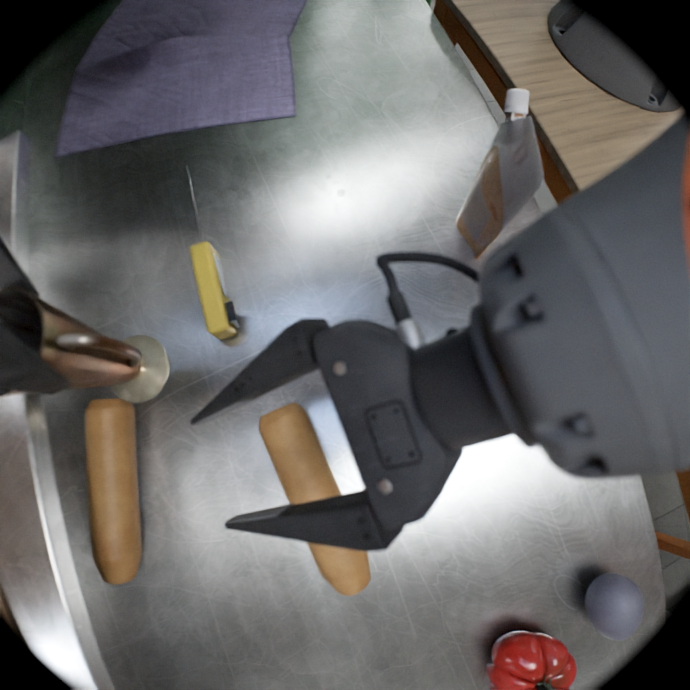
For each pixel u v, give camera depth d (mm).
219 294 384
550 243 106
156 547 376
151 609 364
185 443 394
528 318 109
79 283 432
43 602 236
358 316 412
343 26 488
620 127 408
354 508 182
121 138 467
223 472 388
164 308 422
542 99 418
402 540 369
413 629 353
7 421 261
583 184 395
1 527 247
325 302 416
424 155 444
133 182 454
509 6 450
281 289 420
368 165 444
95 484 340
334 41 483
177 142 462
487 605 354
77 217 449
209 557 373
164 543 377
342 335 169
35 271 439
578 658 337
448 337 152
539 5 452
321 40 484
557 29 425
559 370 98
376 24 487
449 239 423
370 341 162
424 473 152
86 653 233
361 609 359
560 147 404
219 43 475
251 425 395
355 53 478
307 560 369
